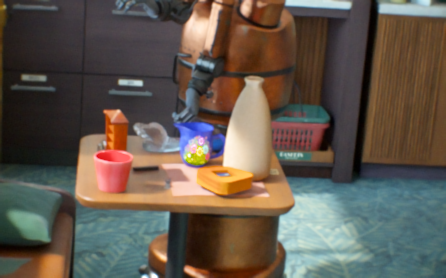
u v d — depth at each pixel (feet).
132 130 18.490
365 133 18.899
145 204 10.452
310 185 18.723
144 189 10.773
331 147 19.181
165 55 18.181
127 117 18.421
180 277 11.706
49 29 17.903
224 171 10.979
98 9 17.879
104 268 14.956
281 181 11.281
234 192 10.719
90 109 18.330
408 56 18.489
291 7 18.183
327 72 19.804
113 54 18.105
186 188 10.876
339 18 19.006
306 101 20.270
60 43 17.982
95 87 18.233
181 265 11.670
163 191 10.758
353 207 17.868
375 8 18.560
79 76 18.160
